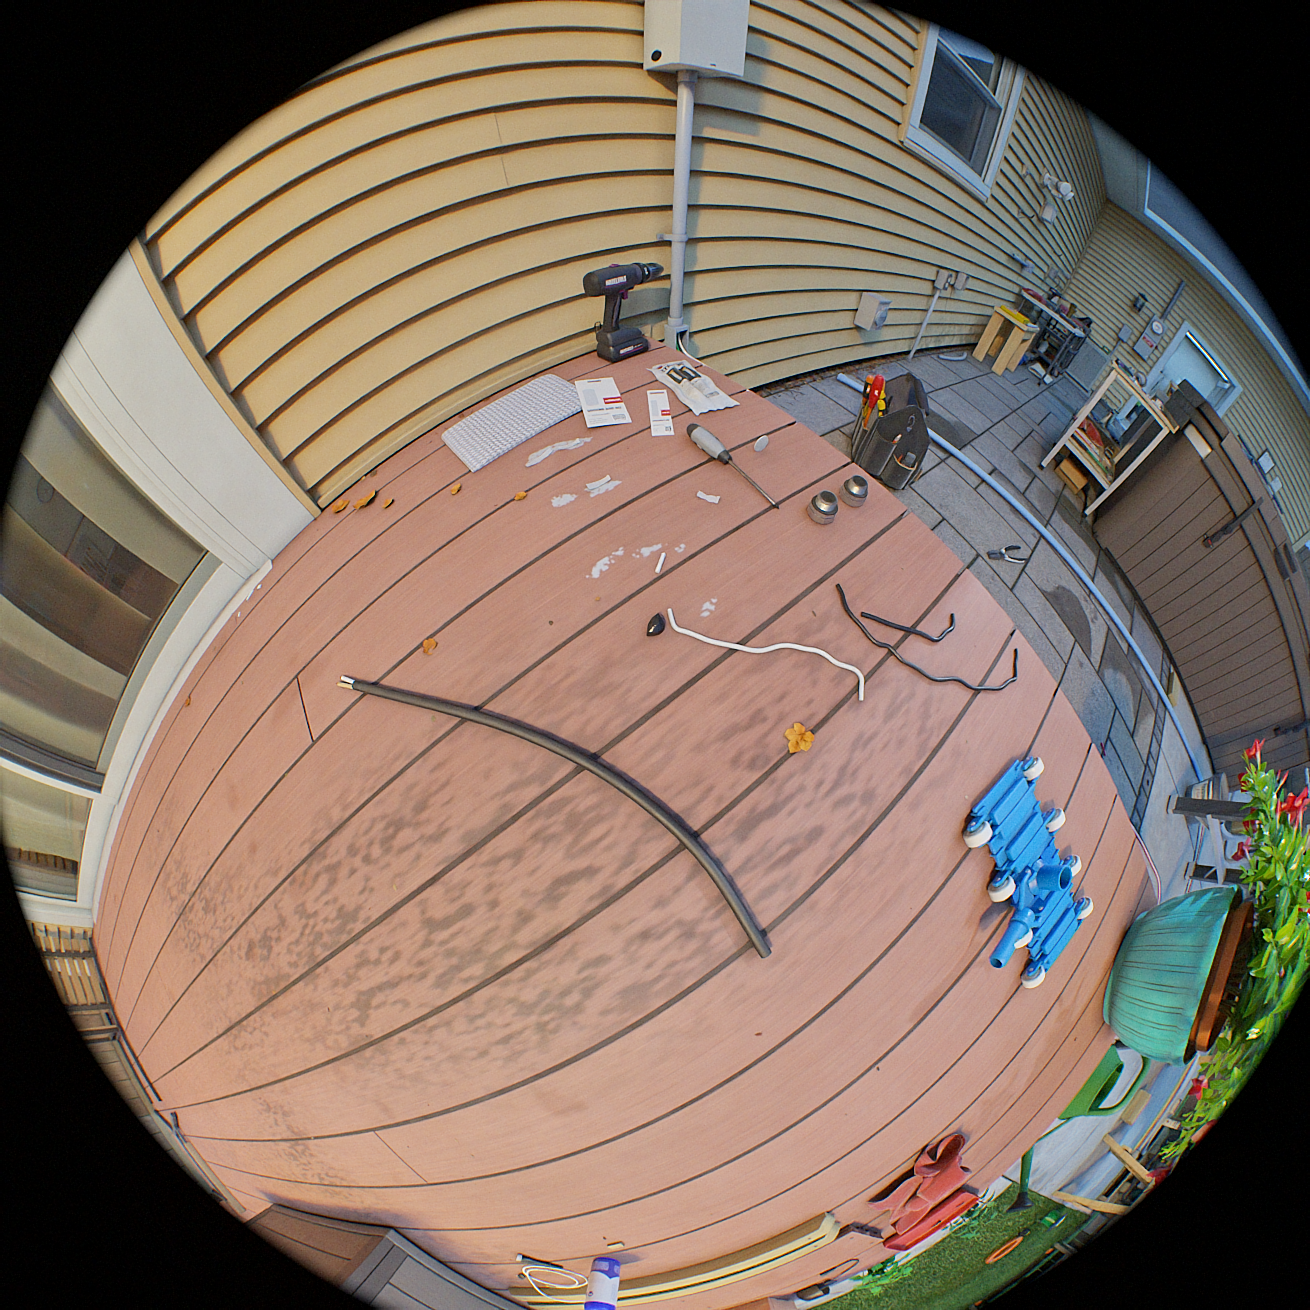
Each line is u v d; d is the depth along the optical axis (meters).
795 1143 0.271
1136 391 0.605
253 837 0.376
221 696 0.452
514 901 0.394
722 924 0.395
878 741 0.468
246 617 0.513
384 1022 0.311
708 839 0.428
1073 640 1.011
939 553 0.577
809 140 0.334
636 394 0.692
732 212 0.550
